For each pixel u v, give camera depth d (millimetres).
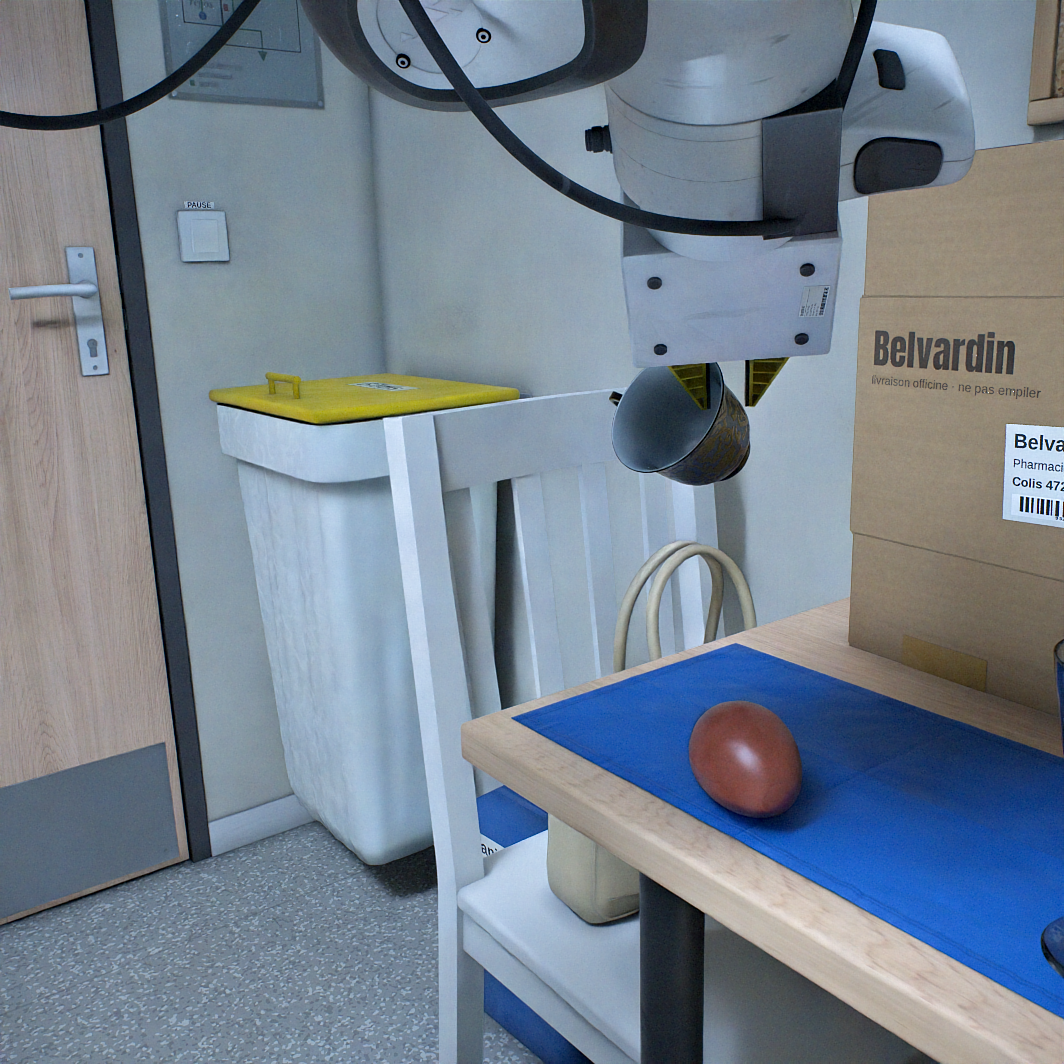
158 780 1869
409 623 1011
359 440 1450
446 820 1020
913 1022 444
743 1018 842
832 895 511
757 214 380
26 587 1679
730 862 542
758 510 1291
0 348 1596
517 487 1074
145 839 1874
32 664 1706
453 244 1735
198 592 1850
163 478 1772
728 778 559
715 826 575
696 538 1201
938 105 369
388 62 330
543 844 1107
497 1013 1484
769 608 1304
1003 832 560
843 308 1142
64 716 1751
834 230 378
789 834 564
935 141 363
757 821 577
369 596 1539
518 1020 1441
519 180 1564
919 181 377
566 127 1459
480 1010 1096
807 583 1248
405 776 1649
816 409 1194
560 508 1620
